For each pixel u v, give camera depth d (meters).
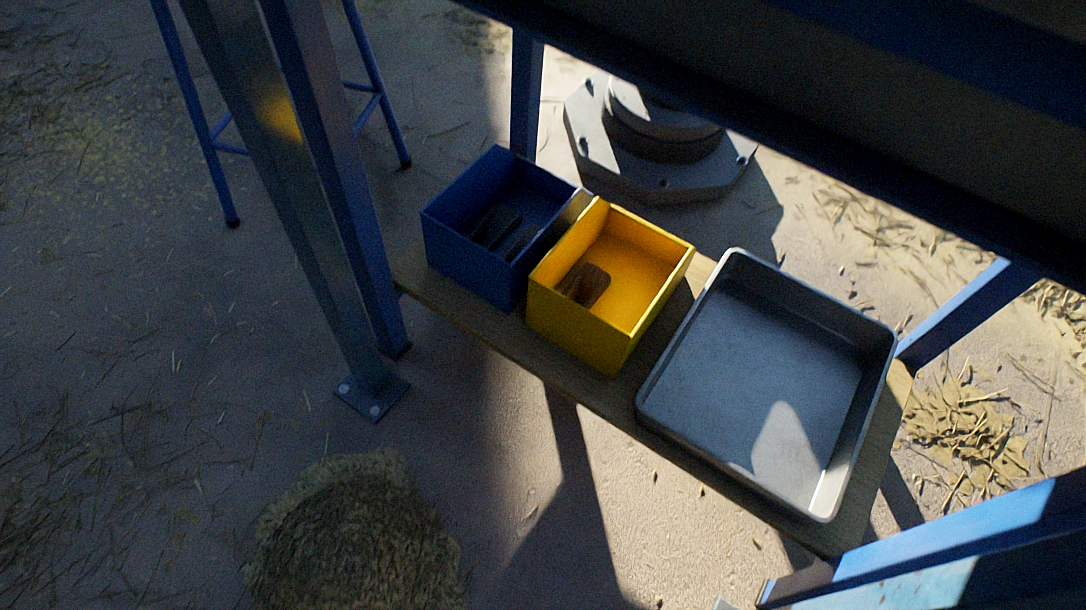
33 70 1.370
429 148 1.333
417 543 0.856
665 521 0.921
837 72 0.357
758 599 0.861
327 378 1.008
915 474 0.997
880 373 0.814
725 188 1.284
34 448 0.906
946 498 0.978
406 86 1.444
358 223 0.735
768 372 0.864
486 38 1.577
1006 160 0.338
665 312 0.909
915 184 0.368
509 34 1.594
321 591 0.750
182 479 0.895
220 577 0.830
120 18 1.501
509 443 0.970
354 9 0.968
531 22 0.431
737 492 0.763
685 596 0.865
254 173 1.250
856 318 0.870
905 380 0.876
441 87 1.453
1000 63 0.246
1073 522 0.397
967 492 0.986
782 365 0.872
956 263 1.268
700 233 1.257
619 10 0.410
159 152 1.257
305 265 0.692
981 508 0.485
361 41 1.016
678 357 0.866
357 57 1.491
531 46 0.883
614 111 1.286
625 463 0.967
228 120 1.047
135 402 0.958
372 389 0.955
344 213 0.719
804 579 0.750
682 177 1.276
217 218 1.177
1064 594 0.331
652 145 1.261
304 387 0.996
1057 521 0.404
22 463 0.893
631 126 1.262
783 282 0.901
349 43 1.520
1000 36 0.240
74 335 1.014
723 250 1.236
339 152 0.639
